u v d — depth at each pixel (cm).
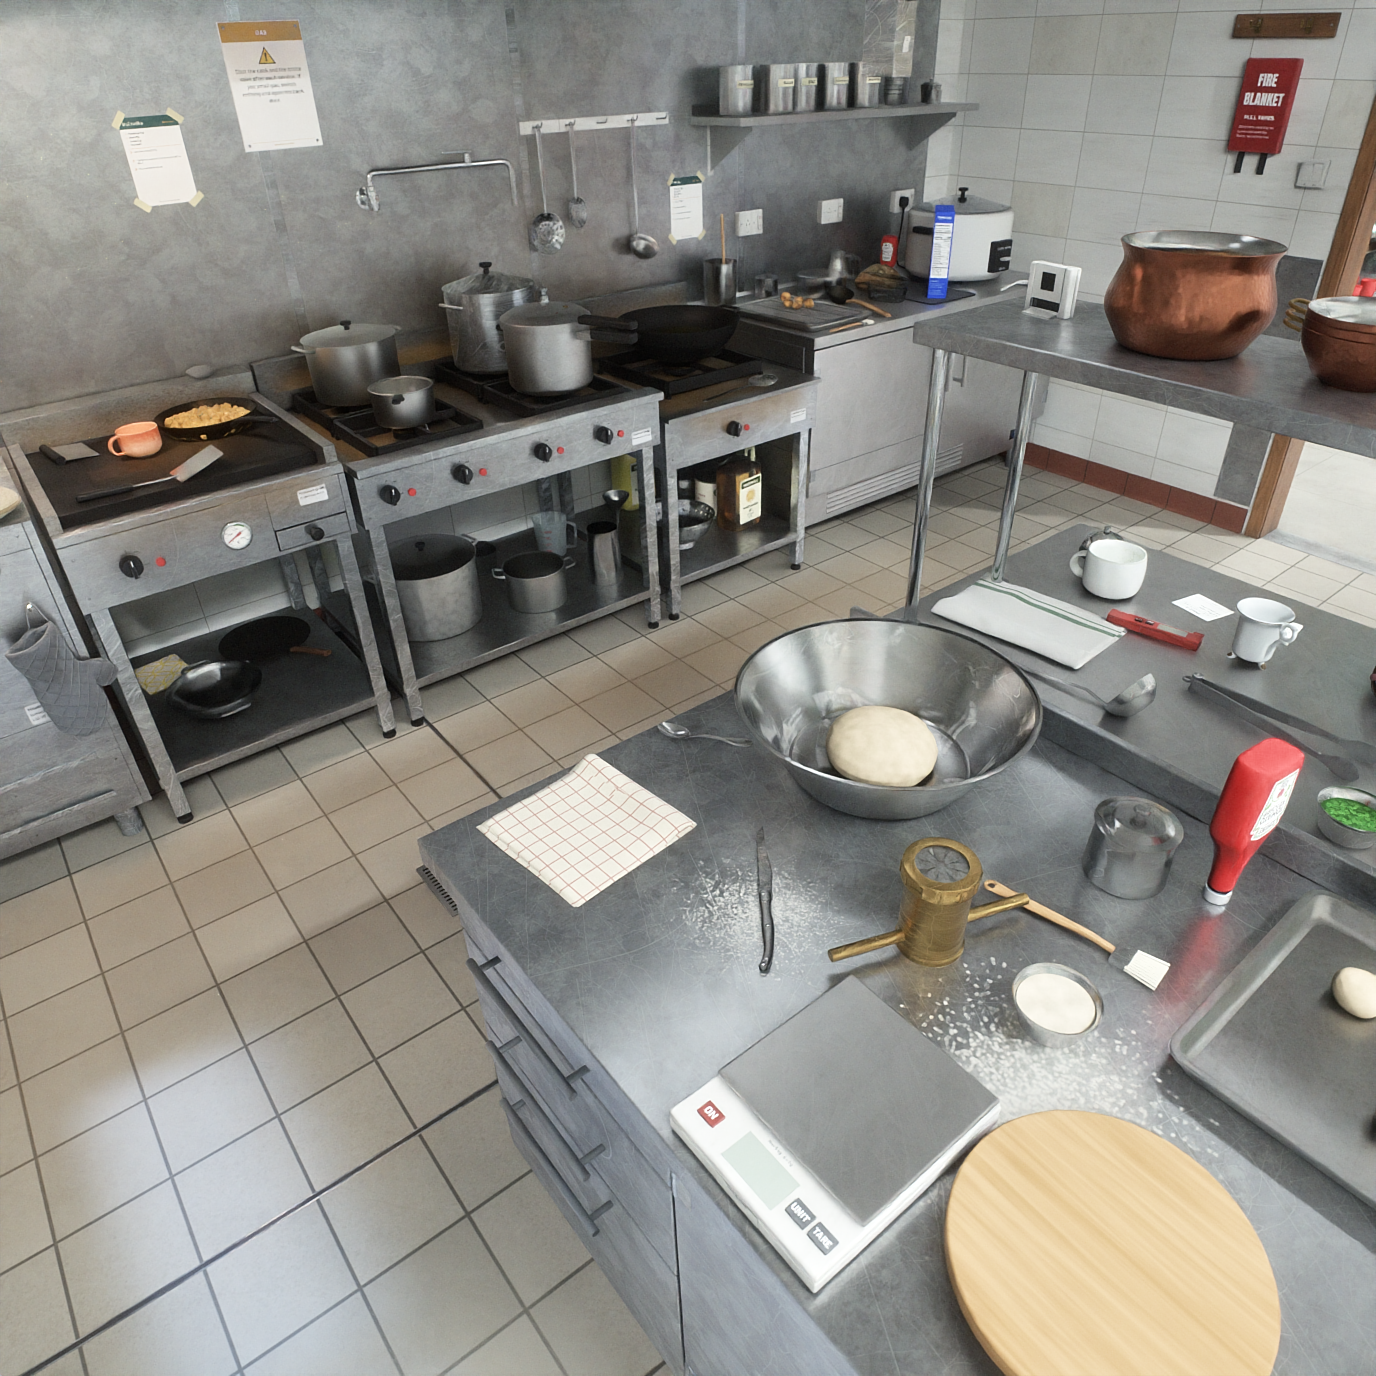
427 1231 162.2
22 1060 191.8
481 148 297.0
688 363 328.3
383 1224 163.3
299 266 279.1
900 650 139.9
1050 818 121.0
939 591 171.9
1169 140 350.9
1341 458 451.1
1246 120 325.2
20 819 223.0
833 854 116.8
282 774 268.9
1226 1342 67.5
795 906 109.9
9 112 223.1
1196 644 152.4
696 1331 113.4
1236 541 377.8
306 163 268.4
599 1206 128.8
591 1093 110.7
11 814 221.2
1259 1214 78.9
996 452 429.7
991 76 395.7
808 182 381.9
